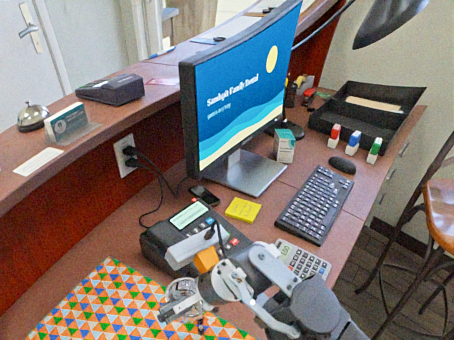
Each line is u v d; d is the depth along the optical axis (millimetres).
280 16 649
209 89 596
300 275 731
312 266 745
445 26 1069
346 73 1259
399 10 692
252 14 1010
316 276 356
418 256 1699
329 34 1183
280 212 861
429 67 1127
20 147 597
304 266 745
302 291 345
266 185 904
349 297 1591
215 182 942
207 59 537
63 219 778
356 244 1764
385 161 989
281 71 780
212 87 599
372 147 933
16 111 1527
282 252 765
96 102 677
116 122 604
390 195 1564
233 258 372
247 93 713
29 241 728
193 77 542
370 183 923
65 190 729
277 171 938
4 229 649
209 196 888
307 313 344
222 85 620
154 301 746
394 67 1168
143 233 739
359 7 1129
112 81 606
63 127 568
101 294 768
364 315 1534
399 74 1172
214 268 428
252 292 372
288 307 339
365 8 1123
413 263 1675
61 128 566
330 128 1054
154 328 713
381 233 1791
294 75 1293
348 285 1627
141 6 1593
